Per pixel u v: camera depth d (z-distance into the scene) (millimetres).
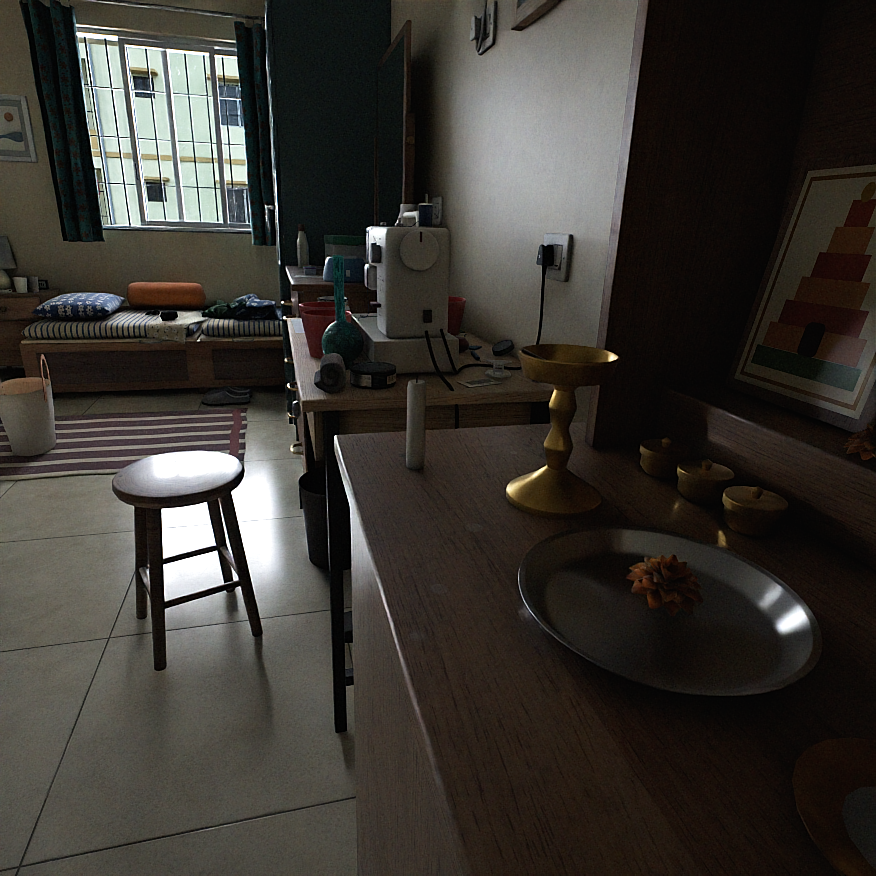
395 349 1140
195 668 1438
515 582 400
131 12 3709
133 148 4001
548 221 1176
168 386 3624
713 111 565
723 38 545
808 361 545
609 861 224
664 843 231
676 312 627
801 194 573
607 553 438
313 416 1053
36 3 3478
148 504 1308
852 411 499
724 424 562
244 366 3696
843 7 542
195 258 4258
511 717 289
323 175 2588
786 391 563
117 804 1098
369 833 686
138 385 3579
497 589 392
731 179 593
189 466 1474
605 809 244
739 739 280
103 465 2588
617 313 610
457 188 1731
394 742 462
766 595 382
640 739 279
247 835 1050
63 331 3395
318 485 1959
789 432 502
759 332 602
